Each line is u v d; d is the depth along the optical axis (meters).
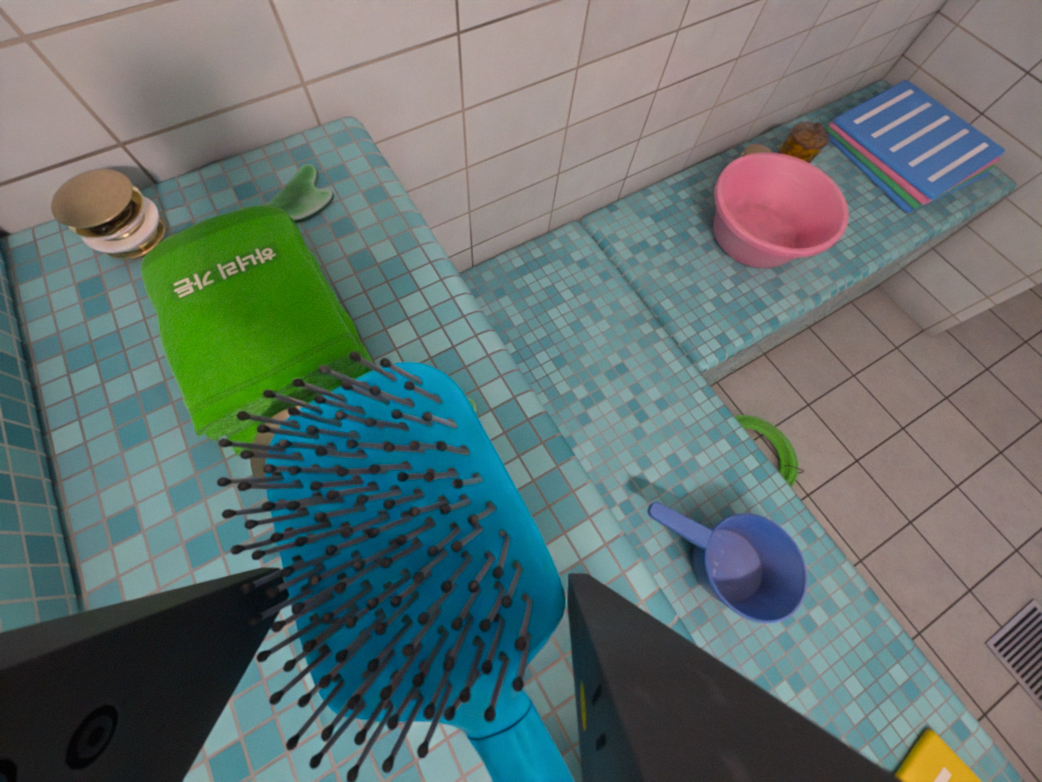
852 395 1.353
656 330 0.905
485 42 0.563
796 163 0.942
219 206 0.479
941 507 1.234
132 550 0.350
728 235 0.924
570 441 0.814
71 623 0.073
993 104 1.076
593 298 0.930
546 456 0.387
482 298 0.922
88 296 0.434
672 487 0.788
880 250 0.997
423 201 0.735
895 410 1.339
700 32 0.740
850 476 1.260
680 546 0.751
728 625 0.709
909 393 1.361
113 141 0.450
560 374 0.863
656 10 0.657
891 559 1.180
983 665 1.093
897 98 1.104
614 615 0.078
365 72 0.519
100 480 0.370
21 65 0.373
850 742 0.656
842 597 0.728
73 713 0.065
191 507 0.364
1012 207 1.130
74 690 0.065
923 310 1.418
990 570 1.176
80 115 0.420
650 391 0.855
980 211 1.094
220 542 0.354
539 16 0.572
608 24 0.635
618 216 1.013
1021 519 1.228
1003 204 1.142
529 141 0.746
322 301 0.373
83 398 0.395
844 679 0.685
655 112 0.853
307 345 0.357
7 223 0.462
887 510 1.227
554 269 0.954
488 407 0.402
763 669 0.687
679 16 0.689
